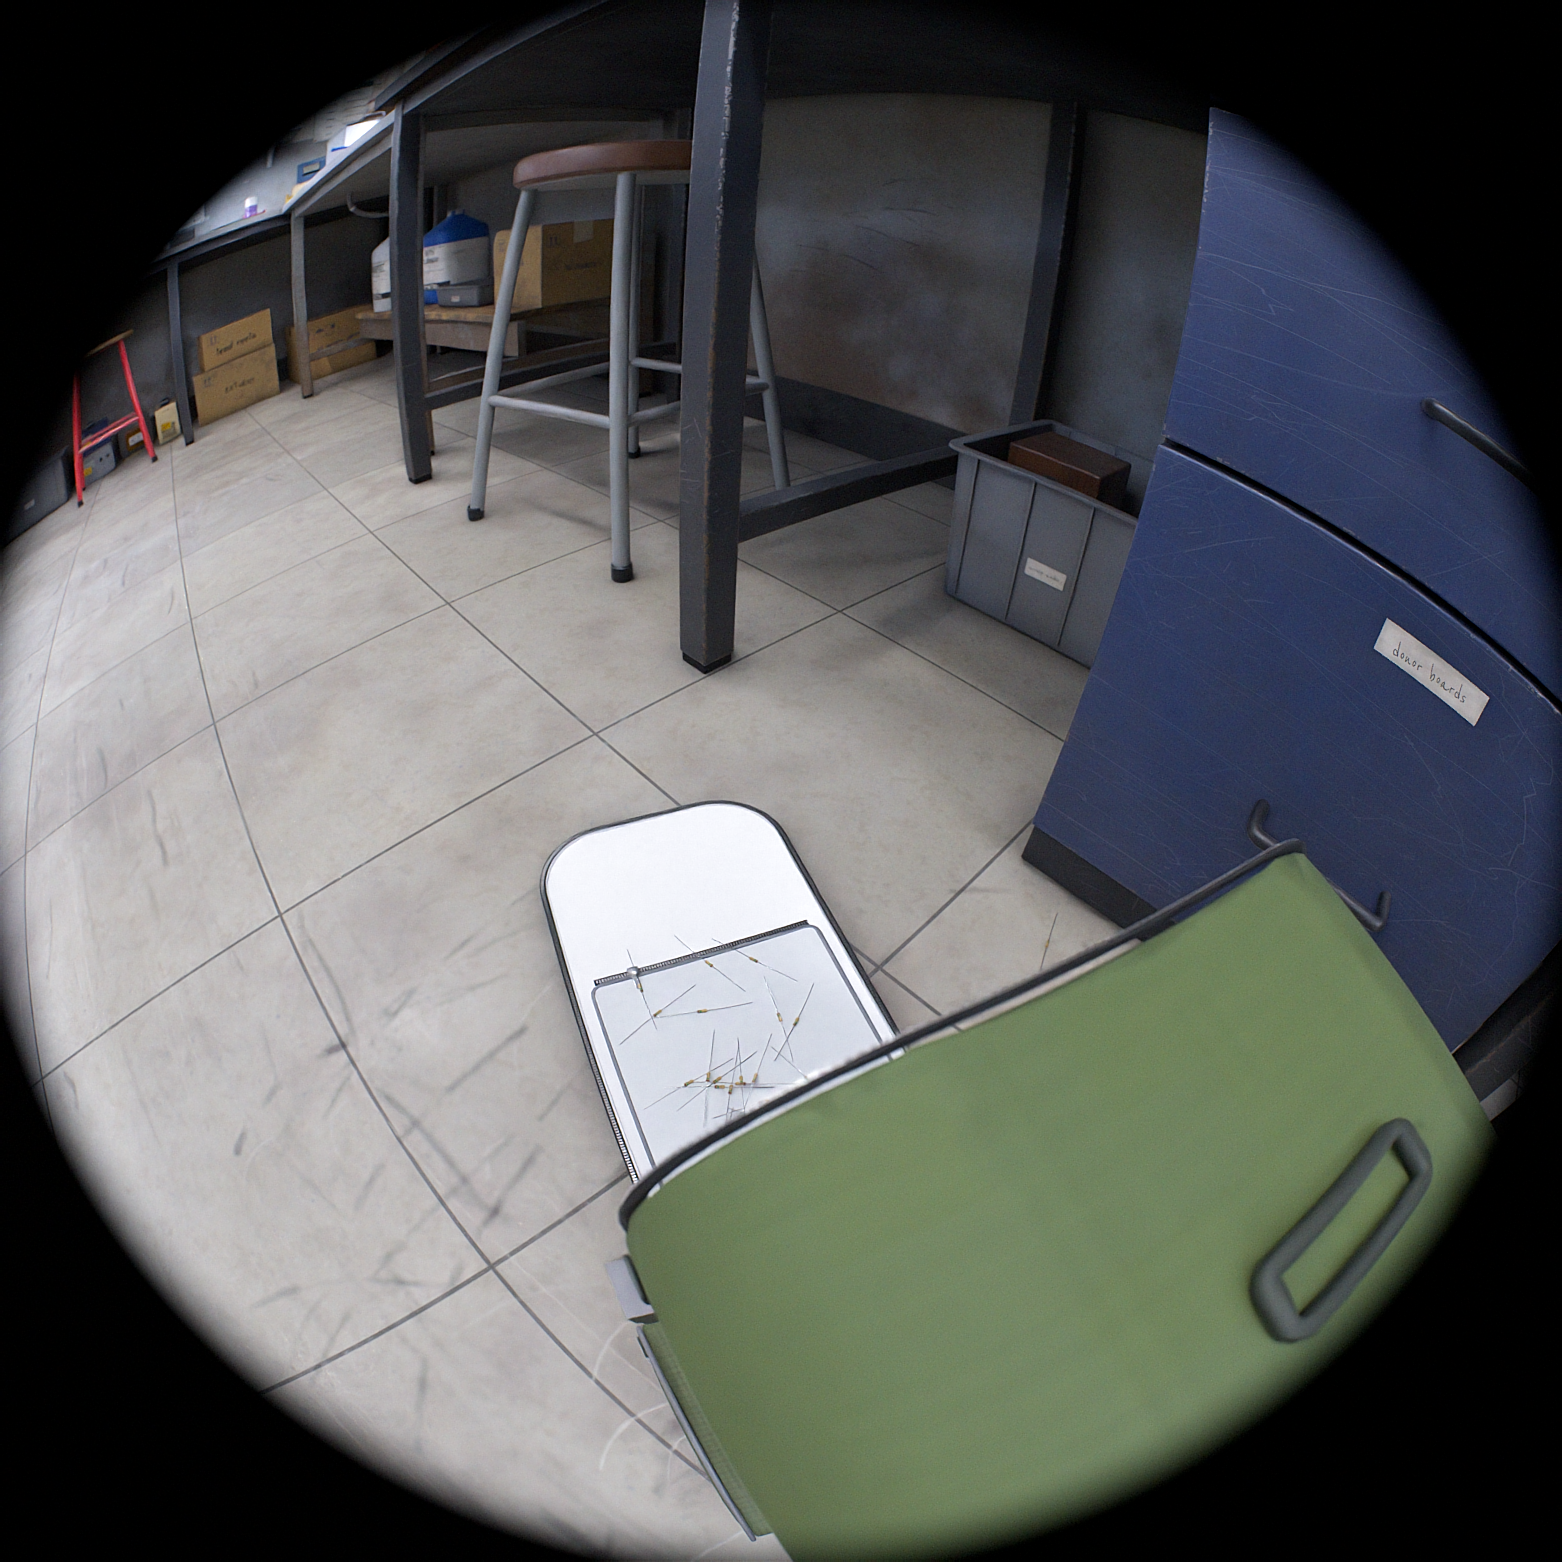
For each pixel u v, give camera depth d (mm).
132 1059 361
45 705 655
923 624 843
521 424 1379
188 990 420
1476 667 241
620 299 685
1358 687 308
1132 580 393
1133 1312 66
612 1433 260
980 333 979
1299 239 205
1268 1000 102
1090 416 931
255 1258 287
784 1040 447
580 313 1467
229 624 797
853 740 684
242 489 1207
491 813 590
